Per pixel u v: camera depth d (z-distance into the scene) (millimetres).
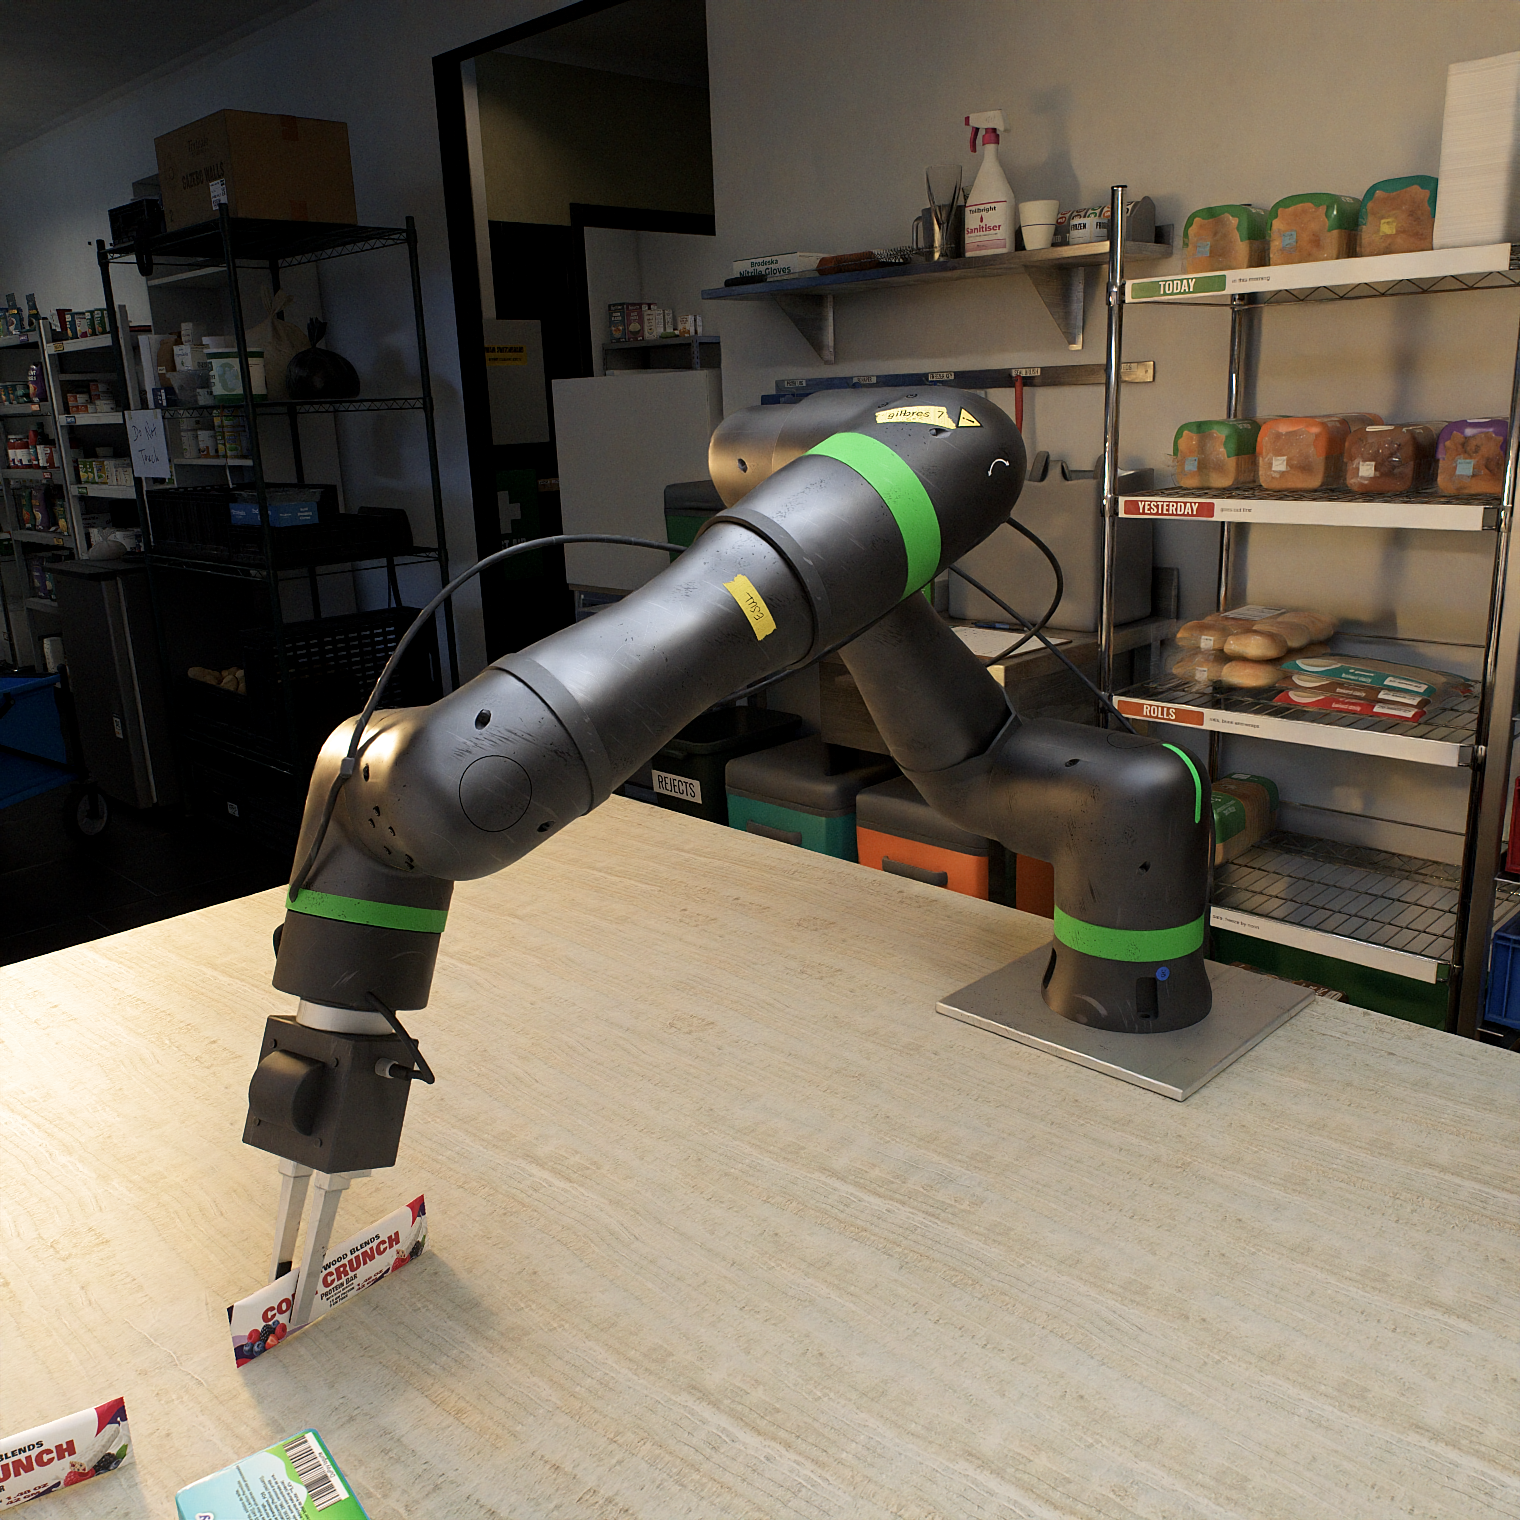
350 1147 836
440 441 4481
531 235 5226
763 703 3542
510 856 766
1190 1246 916
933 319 2983
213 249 4315
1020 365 2851
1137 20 2517
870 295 3092
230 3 4465
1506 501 1817
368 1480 744
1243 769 2685
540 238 5257
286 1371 831
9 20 4554
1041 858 1262
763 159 3233
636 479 3777
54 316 5937
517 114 5098
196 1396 813
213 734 4851
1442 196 1841
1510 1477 715
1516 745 2316
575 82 5257
